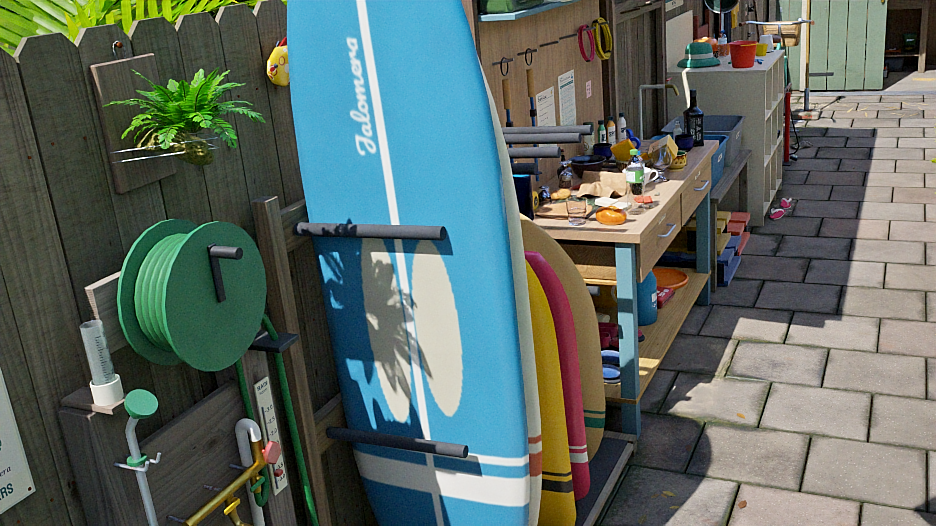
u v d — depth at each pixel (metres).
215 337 1.815
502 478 2.353
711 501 3.151
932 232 5.492
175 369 2.059
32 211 1.694
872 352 4.099
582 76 4.376
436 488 2.459
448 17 1.927
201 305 1.773
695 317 4.628
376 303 2.303
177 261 1.706
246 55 2.214
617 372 3.650
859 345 4.166
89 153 1.804
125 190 1.866
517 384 2.241
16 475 1.688
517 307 2.388
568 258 2.884
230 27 2.155
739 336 4.371
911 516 2.974
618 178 3.747
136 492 1.824
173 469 1.944
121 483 1.787
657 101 5.822
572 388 2.868
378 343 2.351
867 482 3.171
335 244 2.289
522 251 2.335
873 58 9.632
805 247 5.445
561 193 3.731
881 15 9.463
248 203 2.256
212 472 2.058
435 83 1.992
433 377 2.316
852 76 9.777
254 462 2.094
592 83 4.520
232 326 1.860
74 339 1.800
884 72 10.037
